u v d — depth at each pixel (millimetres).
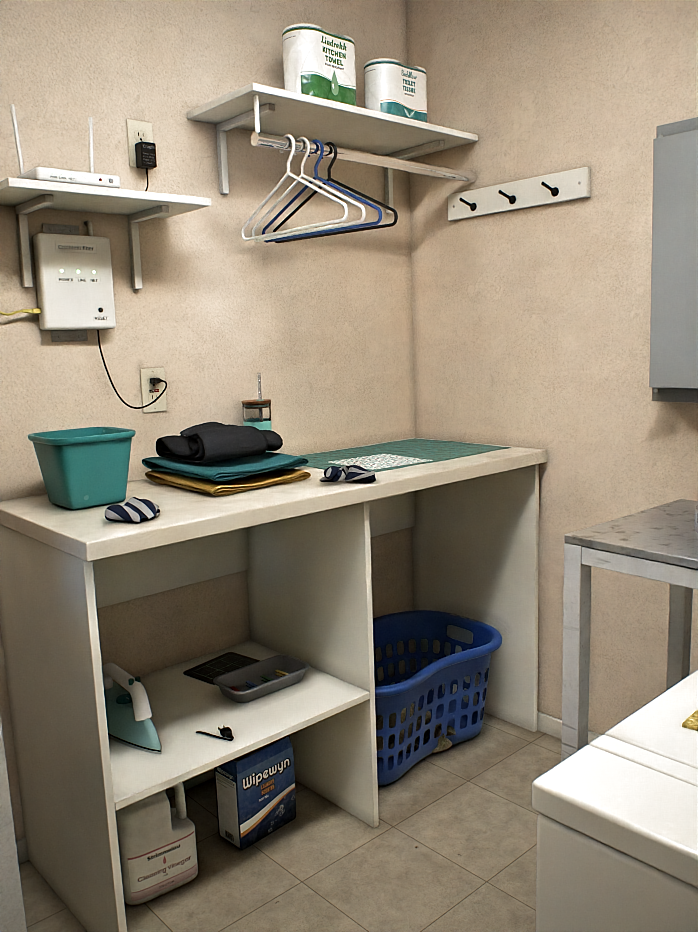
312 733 2189
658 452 2115
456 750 2418
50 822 1781
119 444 1718
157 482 1987
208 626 2262
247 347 2265
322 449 2490
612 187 2114
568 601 1526
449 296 2578
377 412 2638
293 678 2028
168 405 2112
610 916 556
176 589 2180
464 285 2527
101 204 1819
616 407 2190
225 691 1961
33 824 1879
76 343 1926
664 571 1365
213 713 1894
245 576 2334
